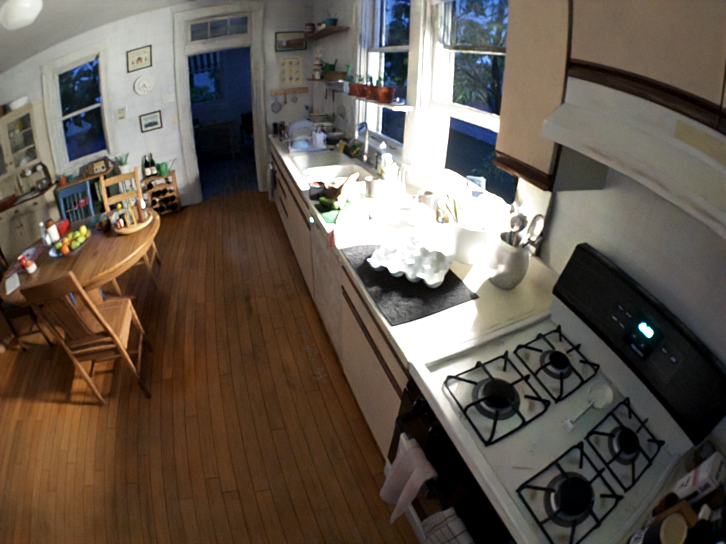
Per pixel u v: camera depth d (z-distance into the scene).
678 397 0.499
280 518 1.151
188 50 2.866
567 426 0.650
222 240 3.194
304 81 3.671
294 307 2.403
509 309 1.046
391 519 0.922
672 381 0.530
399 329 0.971
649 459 0.478
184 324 2.178
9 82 1.738
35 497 0.766
